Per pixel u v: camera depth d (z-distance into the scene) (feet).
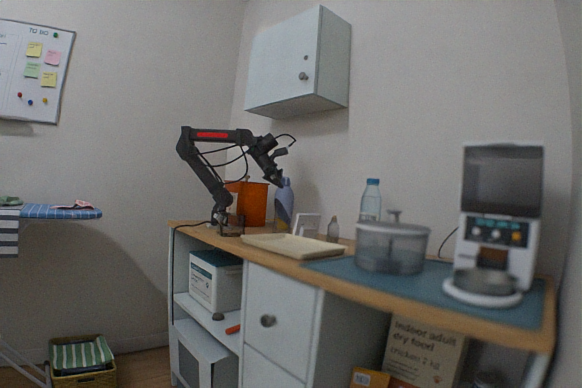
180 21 5.180
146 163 5.069
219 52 5.857
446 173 2.959
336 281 1.900
